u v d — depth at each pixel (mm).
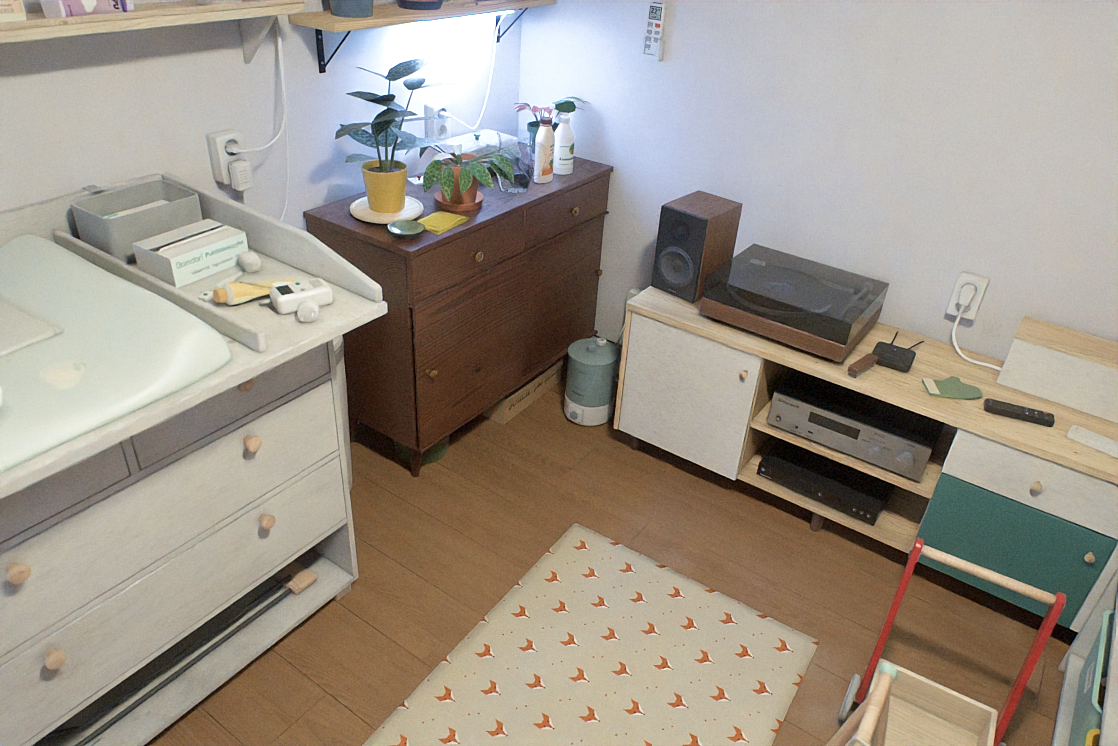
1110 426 1941
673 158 2583
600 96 2646
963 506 2024
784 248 2488
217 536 1615
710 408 2361
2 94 1529
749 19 2268
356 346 2324
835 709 1865
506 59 2711
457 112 2601
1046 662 2016
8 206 1605
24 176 1610
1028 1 1881
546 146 2452
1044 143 1977
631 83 2562
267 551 1751
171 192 1776
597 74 2620
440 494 2431
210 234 1632
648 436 2549
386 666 1897
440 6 2186
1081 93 1893
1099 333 2077
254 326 1445
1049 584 1976
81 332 1338
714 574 2211
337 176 2279
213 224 1678
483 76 2644
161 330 1292
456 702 1822
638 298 2396
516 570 2183
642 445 2701
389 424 2388
